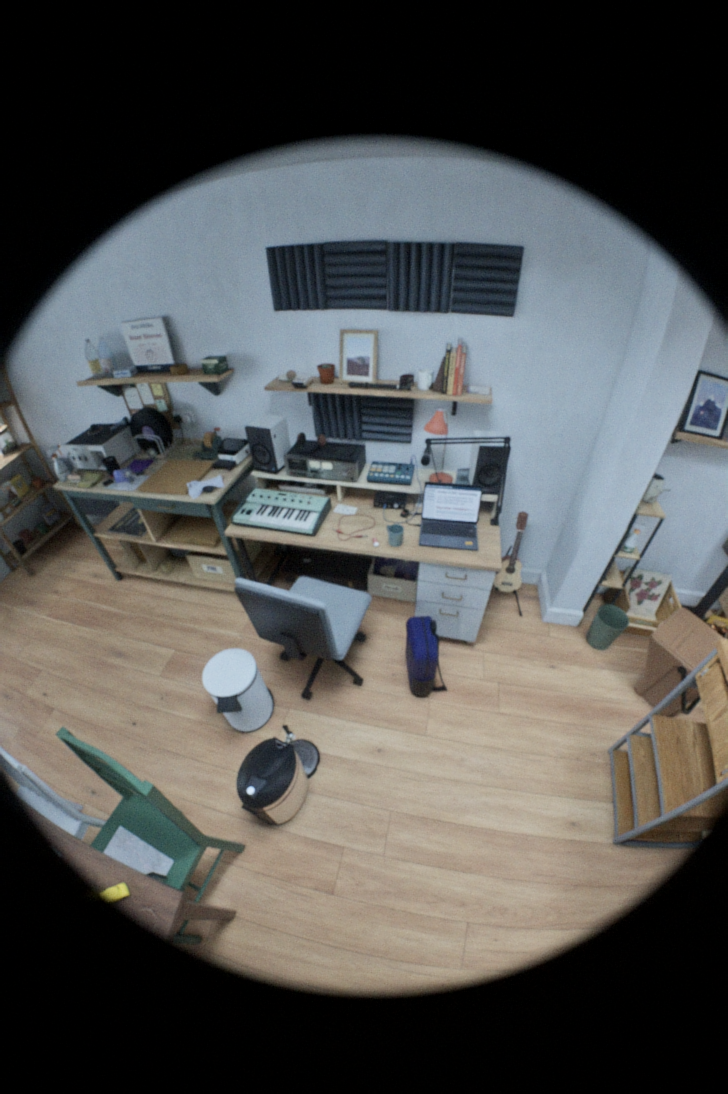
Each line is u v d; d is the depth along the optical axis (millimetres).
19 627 2457
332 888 1455
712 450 1804
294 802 1582
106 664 2258
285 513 2043
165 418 2272
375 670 2235
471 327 1715
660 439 1543
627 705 2021
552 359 1729
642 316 1436
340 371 1900
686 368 1320
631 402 1544
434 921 1356
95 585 2771
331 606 2007
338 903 1412
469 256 1496
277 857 1540
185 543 2386
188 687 2156
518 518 2254
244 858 1531
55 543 3164
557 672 2199
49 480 2991
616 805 1608
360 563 2752
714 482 1917
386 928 1342
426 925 1346
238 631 2454
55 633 2427
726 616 2450
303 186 1417
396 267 1583
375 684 2169
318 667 2142
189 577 2655
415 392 1819
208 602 2640
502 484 1903
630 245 1303
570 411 1877
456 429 2084
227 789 1750
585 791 1706
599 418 1863
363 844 1584
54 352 2188
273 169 1369
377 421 2110
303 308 1770
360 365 1872
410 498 2244
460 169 1270
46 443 2783
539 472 2150
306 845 1579
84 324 2026
